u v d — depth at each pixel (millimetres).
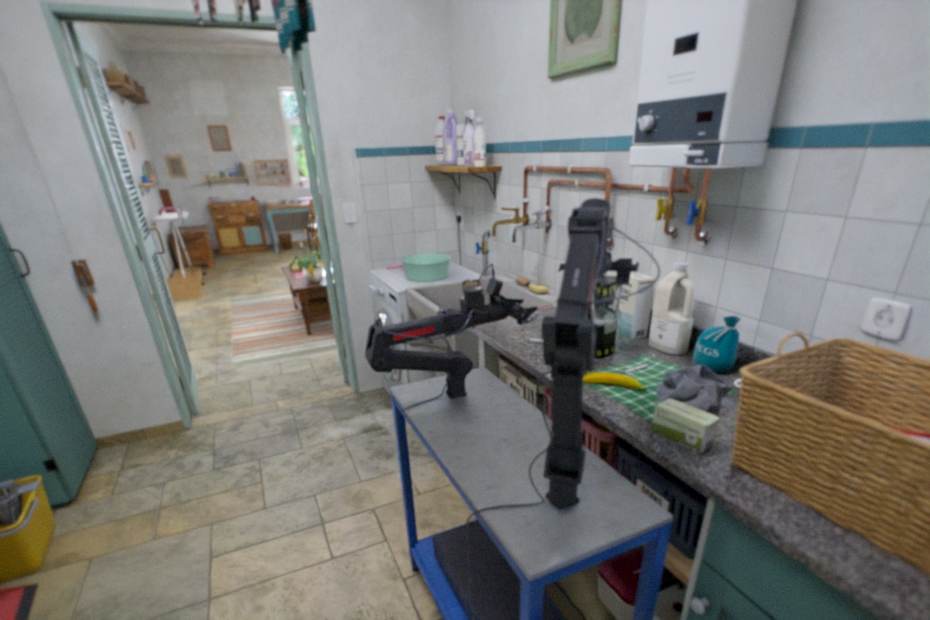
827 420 826
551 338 842
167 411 2960
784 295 1331
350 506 2335
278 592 1889
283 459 2714
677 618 1504
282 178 8607
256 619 1783
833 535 846
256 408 3273
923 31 972
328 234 3043
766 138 1274
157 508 2369
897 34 1009
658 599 1566
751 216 1369
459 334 2037
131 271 2610
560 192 2140
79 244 2471
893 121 1036
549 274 2354
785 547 848
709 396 1231
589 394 1353
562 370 904
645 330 1711
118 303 2639
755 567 940
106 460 2764
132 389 2833
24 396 2148
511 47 2258
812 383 1091
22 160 2264
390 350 1363
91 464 2732
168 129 7691
